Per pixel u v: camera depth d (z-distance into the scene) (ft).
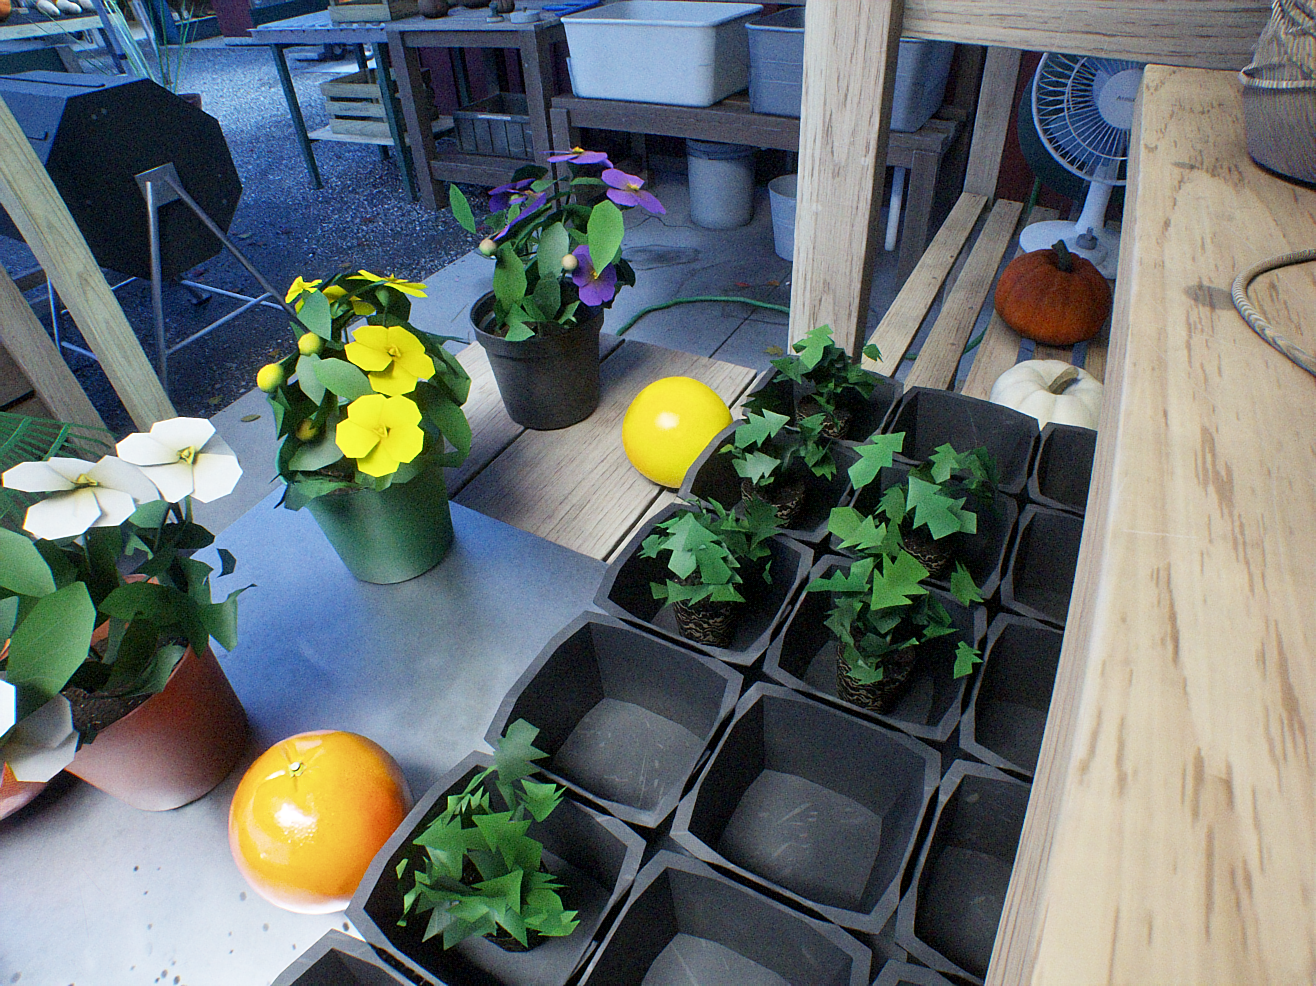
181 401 7.582
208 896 1.051
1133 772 0.263
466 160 10.716
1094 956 0.217
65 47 7.976
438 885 0.838
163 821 1.142
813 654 1.354
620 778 1.195
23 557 0.828
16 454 5.712
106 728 0.949
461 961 0.982
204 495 0.985
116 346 5.659
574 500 1.718
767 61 7.667
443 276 9.430
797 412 1.685
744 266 9.234
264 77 22.020
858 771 1.109
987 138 4.283
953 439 1.703
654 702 1.270
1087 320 2.915
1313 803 0.249
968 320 3.304
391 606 1.491
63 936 1.010
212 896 1.051
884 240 9.747
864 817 1.124
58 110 5.727
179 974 0.969
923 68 7.022
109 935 1.009
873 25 1.535
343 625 1.456
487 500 1.730
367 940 0.847
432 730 1.273
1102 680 0.295
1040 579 1.438
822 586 1.151
